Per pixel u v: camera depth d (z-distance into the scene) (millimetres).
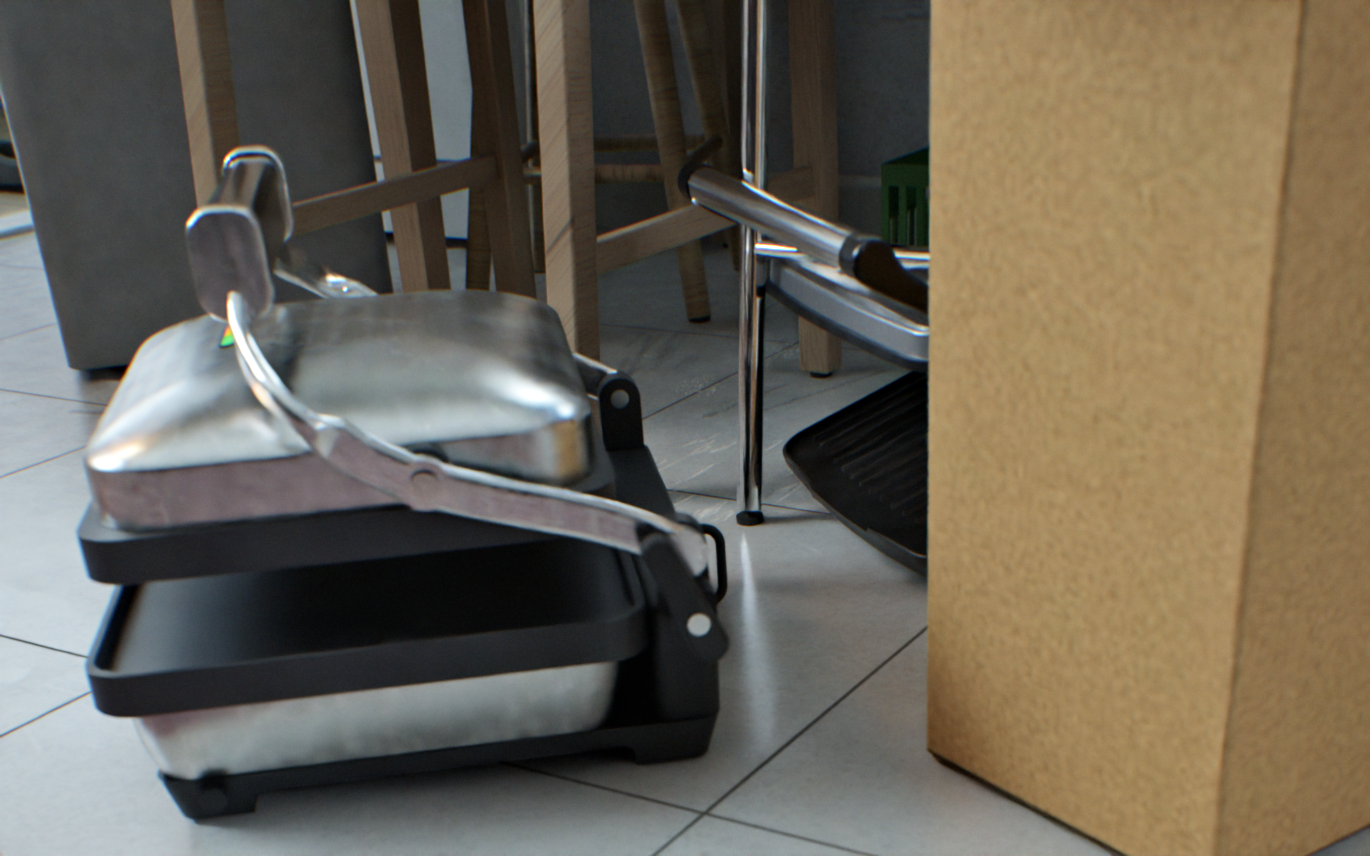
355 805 961
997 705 902
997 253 792
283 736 920
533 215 2117
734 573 1238
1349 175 672
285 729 917
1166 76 683
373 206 1612
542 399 883
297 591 990
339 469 842
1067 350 776
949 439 863
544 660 908
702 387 1667
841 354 1676
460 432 865
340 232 1803
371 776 951
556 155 1261
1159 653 792
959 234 809
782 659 1103
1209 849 807
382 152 1698
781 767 975
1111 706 830
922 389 1343
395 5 1620
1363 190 681
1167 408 739
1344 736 829
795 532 1305
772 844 900
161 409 872
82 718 1080
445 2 2165
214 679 882
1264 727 787
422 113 1684
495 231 1786
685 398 1637
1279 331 685
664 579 874
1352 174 673
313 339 933
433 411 870
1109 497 785
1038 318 785
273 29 1695
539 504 867
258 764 931
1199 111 675
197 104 1421
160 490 852
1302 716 801
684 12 1936
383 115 1676
